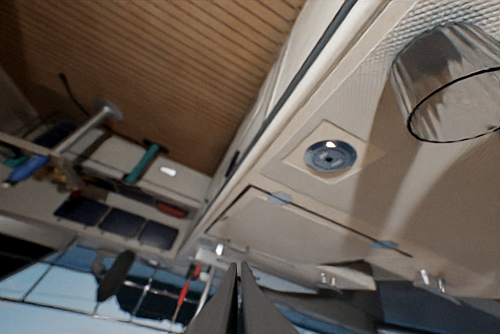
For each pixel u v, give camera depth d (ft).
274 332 0.175
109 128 6.883
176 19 3.621
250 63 3.904
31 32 4.636
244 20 3.368
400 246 1.906
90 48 4.554
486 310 5.340
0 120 6.435
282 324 0.183
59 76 5.384
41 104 6.744
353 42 0.715
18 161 4.387
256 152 1.314
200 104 5.038
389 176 1.189
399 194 1.299
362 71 0.771
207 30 3.630
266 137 1.184
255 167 1.449
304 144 1.149
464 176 1.064
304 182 1.445
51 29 4.443
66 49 4.744
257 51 3.699
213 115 5.229
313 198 1.600
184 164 7.651
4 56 5.426
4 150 4.053
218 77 4.312
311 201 1.645
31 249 7.373
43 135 6.430
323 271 3.388
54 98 6.298
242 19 3.364
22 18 4.427
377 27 0.664
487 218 1.287
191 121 5.615
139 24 3.859
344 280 3.512
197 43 3.855
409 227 1.591
